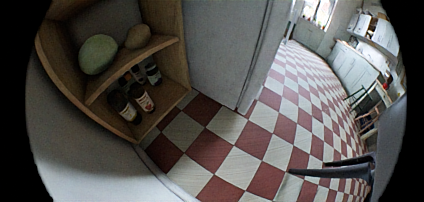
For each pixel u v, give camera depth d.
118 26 0.265
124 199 0.075
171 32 0.321
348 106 0.697
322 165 0.332
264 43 0.232
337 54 1.258
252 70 0.331
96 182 0.050
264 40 0.226
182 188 0.317
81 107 0.103
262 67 0.288
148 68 0.460
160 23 0.311
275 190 0.305
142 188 0.154
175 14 0.248
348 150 0.325
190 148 0.442
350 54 0.742
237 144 0.467
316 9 1.231
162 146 0.430
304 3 1.372
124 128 0.320
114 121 0.263
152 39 0.324
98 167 0.081
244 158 0.423
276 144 0.462
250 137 0.490
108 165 0.115
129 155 0.250
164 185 0.262
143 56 0.246
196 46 0.380
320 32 1.602
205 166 0.394
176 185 0.312
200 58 0.417
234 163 0.408
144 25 0.232
